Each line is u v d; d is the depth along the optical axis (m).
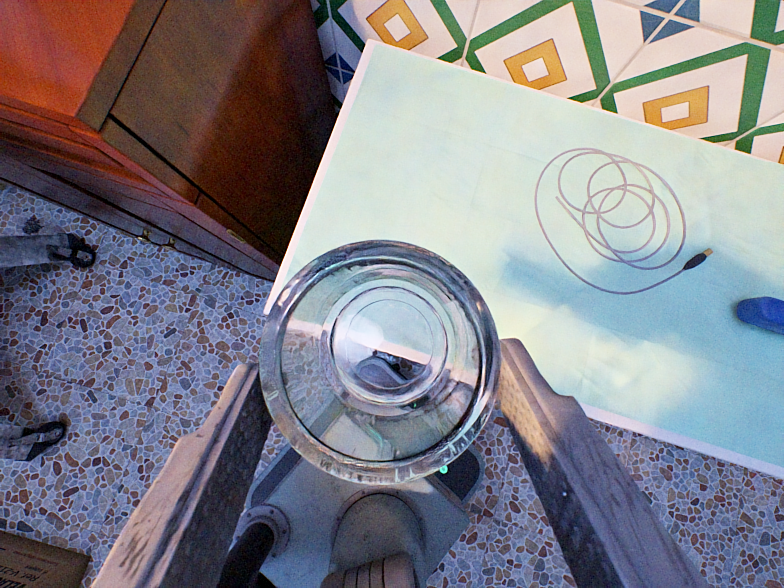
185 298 1.139
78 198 0.547
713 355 0.397
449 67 0.446
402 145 0.426
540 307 0.399
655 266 0.412
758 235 0.422
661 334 0.399
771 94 0.374
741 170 0.437
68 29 0.214
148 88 0.246
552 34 0.384
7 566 0.906
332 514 0.536
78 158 0.313
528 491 1.080
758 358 0.398
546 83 0.447
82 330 1.111
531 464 0.098
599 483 0.074
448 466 0.843
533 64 0.427
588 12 0.351
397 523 0.469
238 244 0.495
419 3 0.396
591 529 0.068
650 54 0.372
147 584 0.064
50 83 0.207
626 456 1.107
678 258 0.415
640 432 0.382
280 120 0.443
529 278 0.404
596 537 0.067
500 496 1.075
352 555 0.440
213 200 0.366
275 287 0.393
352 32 0.463
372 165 0.420
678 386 0.390
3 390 1.074
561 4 0.352
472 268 0.404
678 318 0.403
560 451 0.083
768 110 0.392
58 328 1.109
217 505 0.086
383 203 0.413
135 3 0.219
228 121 0.343
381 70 0.442
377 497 0.524
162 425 1.074
